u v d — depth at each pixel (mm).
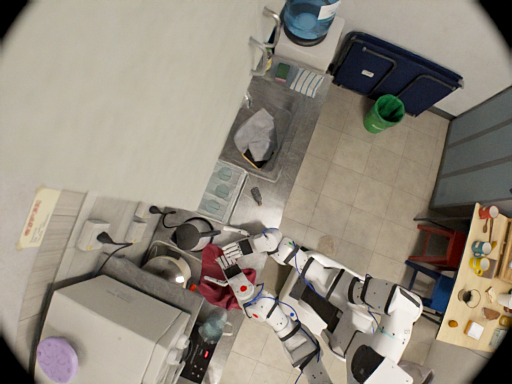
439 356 1845
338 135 2257
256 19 538
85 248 702
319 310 1356
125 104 234
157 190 383
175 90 320
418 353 1999
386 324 749
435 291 1653
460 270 1401
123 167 272
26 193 486
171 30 256
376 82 2064
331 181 2202
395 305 749
